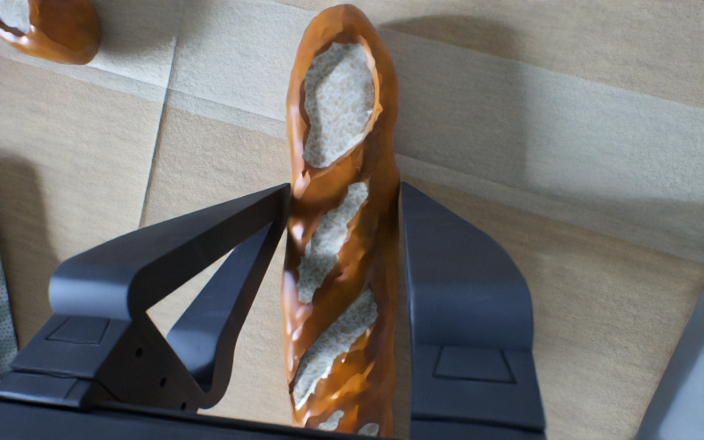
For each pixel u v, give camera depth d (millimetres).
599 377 142
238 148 154
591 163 133
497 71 135
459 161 141
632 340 138
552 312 142
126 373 77
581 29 129
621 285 137
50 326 79
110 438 62
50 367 72
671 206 131
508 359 63
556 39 131
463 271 70
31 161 171
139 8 154
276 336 161
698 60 124
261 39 148
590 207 135
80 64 151
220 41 150
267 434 62
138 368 80
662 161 130
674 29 125
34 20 136
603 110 131
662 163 130
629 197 133
